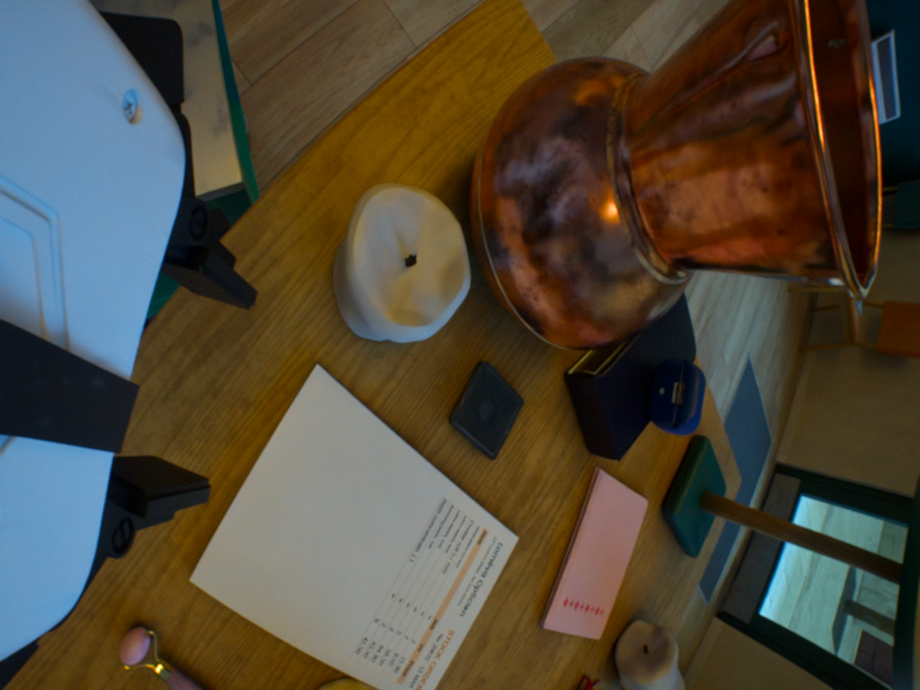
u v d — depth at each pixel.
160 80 0.077
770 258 0.112
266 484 0.217
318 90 0.907
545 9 1.211
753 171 0.098
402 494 0.255
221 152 0.280
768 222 0.102
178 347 0.201
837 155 0.127
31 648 0.061
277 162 0.875
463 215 0.277
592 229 0.164
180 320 0.201
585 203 0.162
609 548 0.347
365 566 0.245
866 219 0.116
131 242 0.061
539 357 0.310
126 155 0.056
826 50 0.115
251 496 0.213
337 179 0.237
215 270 0.109
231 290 0.123
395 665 0.256
